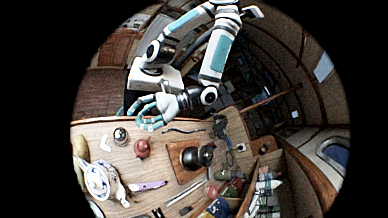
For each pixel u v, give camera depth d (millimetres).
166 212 239
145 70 237
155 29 115
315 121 361
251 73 2591
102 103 430
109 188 69
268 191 428
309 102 391
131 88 236
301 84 401
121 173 174
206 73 202
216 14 71
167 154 373
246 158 859
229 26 99
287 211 222
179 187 352
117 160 177
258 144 761
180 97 221
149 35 131
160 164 327
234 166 862
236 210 434
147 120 233
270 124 2799
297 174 268
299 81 420
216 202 444
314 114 357
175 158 379
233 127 930
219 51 160
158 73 298
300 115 671
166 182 302
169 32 127
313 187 86
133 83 220
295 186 286
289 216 174
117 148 191
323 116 211
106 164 107
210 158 362
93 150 86
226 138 900
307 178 142
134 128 275
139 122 199
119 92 688
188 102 238
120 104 707
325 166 84
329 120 156
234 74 2665
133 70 195
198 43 300
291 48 218
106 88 455
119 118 210
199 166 401
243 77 2885
